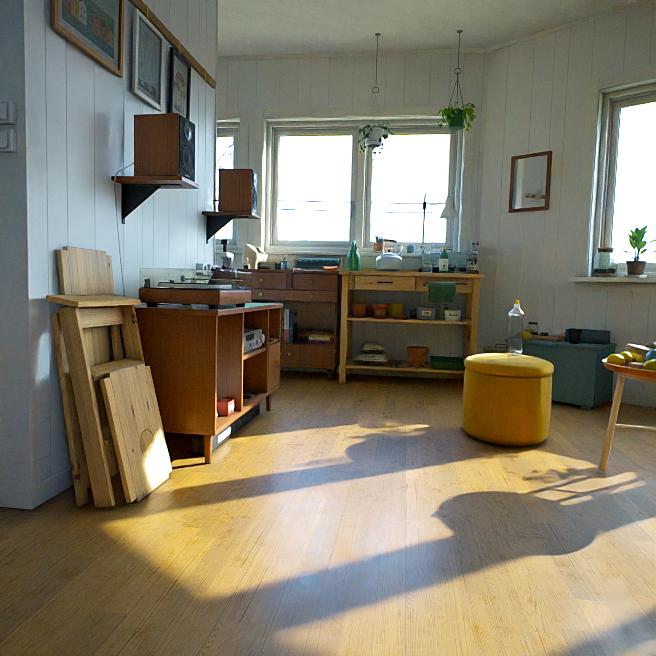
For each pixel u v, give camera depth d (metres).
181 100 2.579
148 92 2.256
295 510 1.705
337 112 4.334
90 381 1.653
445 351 4.365
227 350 2.380
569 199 3.777
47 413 1.723
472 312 3.835
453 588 1.282
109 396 1.681
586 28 3.658
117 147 2.071
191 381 2.058
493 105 4.138
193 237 2.837
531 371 2.427
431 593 1.258
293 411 3.068
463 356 4.286
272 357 2.911
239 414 2.358
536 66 3.901
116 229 2.087
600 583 1.323
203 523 1.593
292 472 2.055
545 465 2.225
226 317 2.369
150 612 1.154
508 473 2.113
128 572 1.312
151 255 2.380
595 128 3.631
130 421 1.771
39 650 1.026
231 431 2.502
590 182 3.666
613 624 1.159
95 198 1.939
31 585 1.244
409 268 4.357
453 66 4.193
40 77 1.630
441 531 1.585
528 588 1.291
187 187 2.139
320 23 3.830
